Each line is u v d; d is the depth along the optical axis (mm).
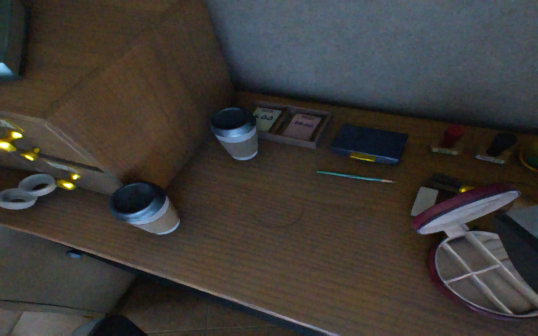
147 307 1255
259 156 589
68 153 423
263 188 546
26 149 468
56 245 933
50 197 576
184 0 470
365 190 526
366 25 502
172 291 1281
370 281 442
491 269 430
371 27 502
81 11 474
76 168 477
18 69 394
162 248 498
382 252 464
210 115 614
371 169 549
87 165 467
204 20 512
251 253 480
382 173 543
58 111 350
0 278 834
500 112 567
